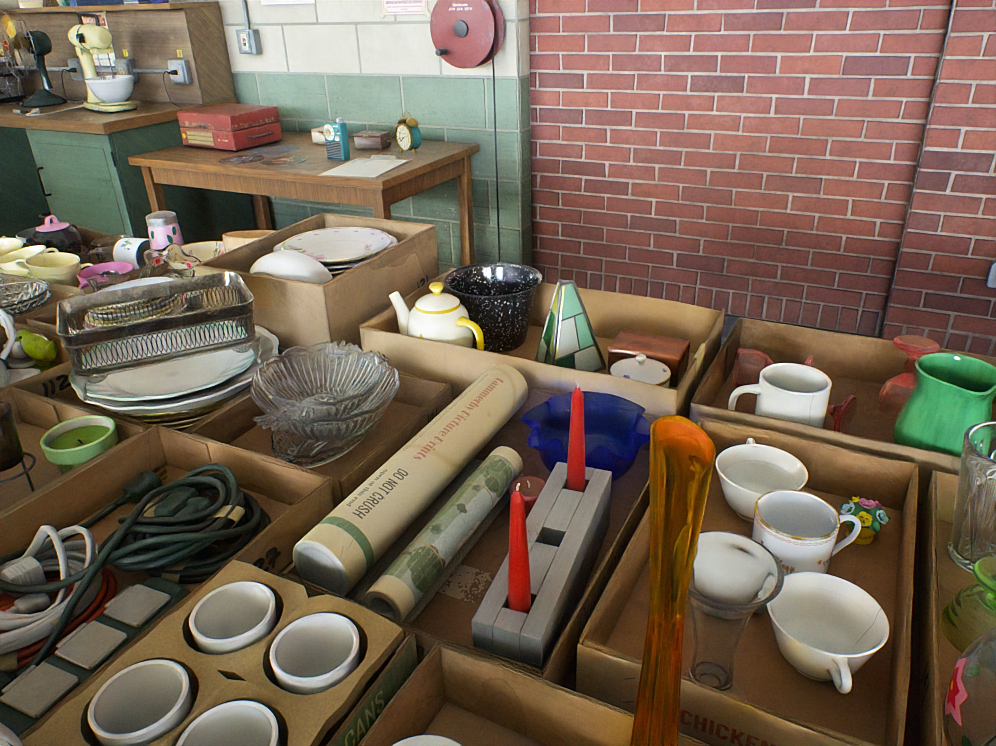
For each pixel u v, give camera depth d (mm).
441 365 1118
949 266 2524
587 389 1017
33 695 625
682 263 3055
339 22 3210
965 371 890
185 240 3535
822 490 894
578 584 728
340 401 1132
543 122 3080
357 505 748
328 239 1413
